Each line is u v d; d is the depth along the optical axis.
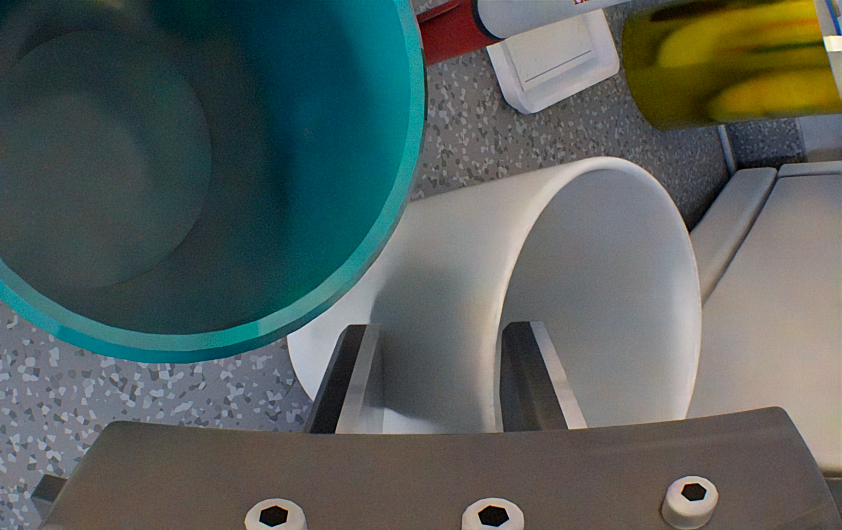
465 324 0.115
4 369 0.136
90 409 0.152
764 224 0.288
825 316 0.198
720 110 0.285
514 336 0.126
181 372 0.169
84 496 0.059
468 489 0.062
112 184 0.152
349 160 0.112
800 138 0.359
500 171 0.249
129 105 0.154
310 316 0.088
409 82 0.101
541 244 0.191
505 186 0.135
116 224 0.153
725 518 0.053
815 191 0.290
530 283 0.203
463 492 0.062
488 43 0.184
